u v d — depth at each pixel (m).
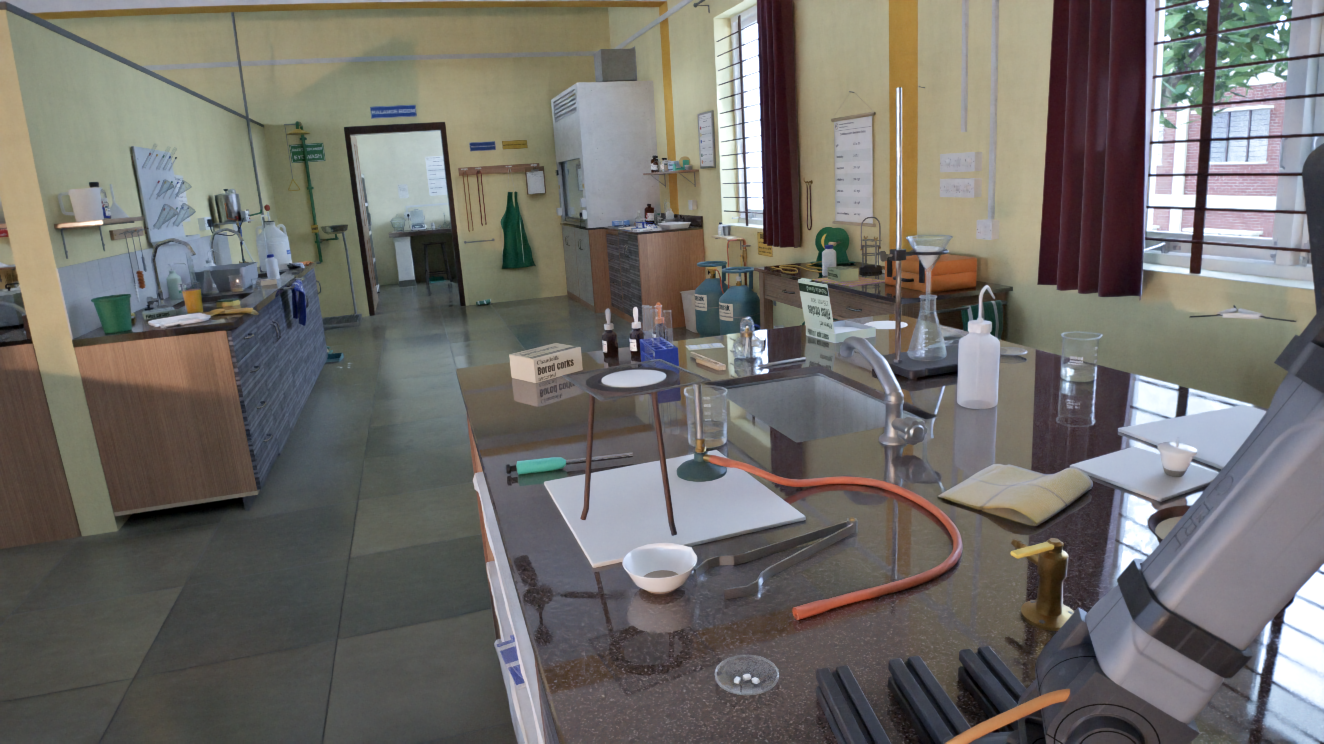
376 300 9.791
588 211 7.948
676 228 7.037
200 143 5.567
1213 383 2.574
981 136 3.506
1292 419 0.359
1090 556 0.896
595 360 2.057
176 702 2.130
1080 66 2.780
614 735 0.657
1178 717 0.390
